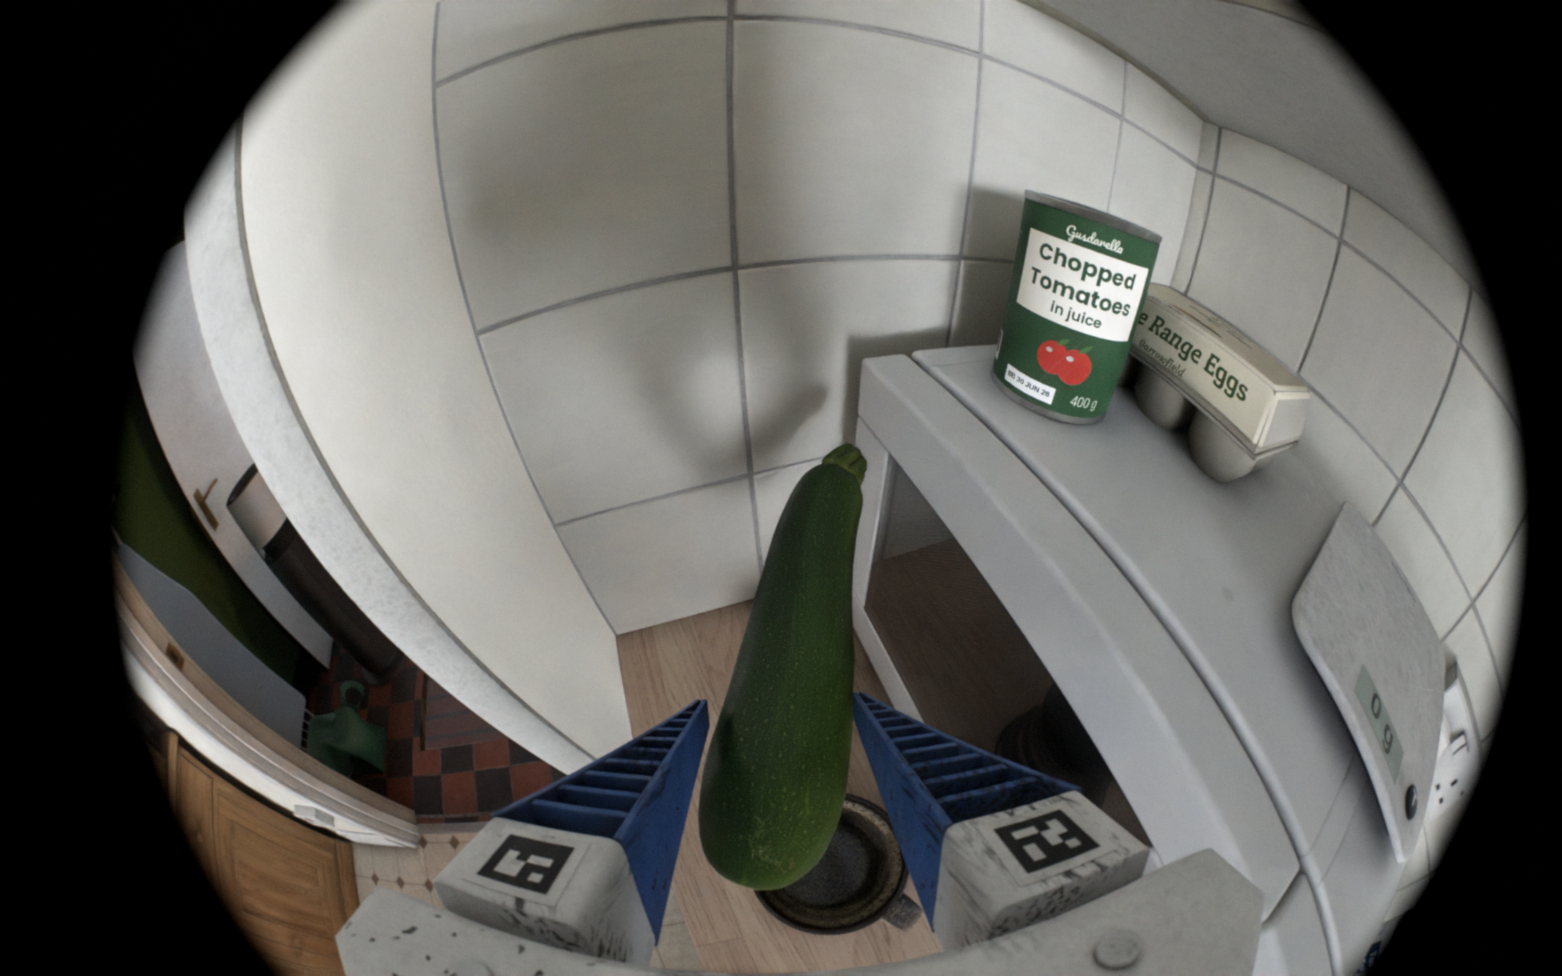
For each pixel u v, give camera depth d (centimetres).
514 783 100.7
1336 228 12.7
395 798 84.5
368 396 17.6
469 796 94.0
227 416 56.1
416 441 21.3
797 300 25.6
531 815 6.4
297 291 10.3
